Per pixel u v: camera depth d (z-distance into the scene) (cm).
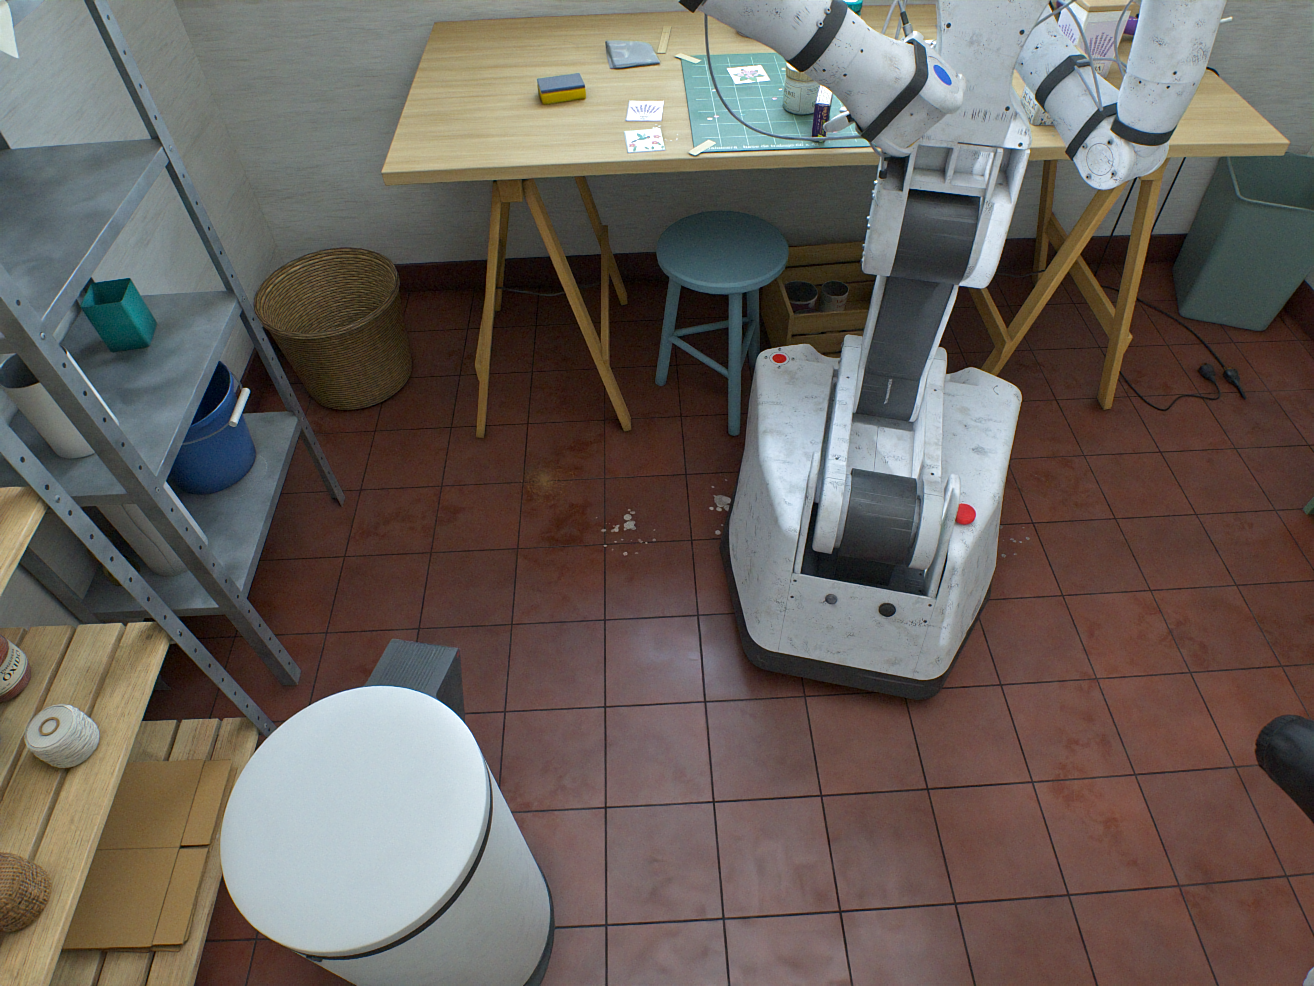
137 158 125.4
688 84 167.1
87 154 126.8
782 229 242.7
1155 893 139.4
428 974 100.2
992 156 116.6
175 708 165.2
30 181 122.0
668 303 201.1
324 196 227.2
